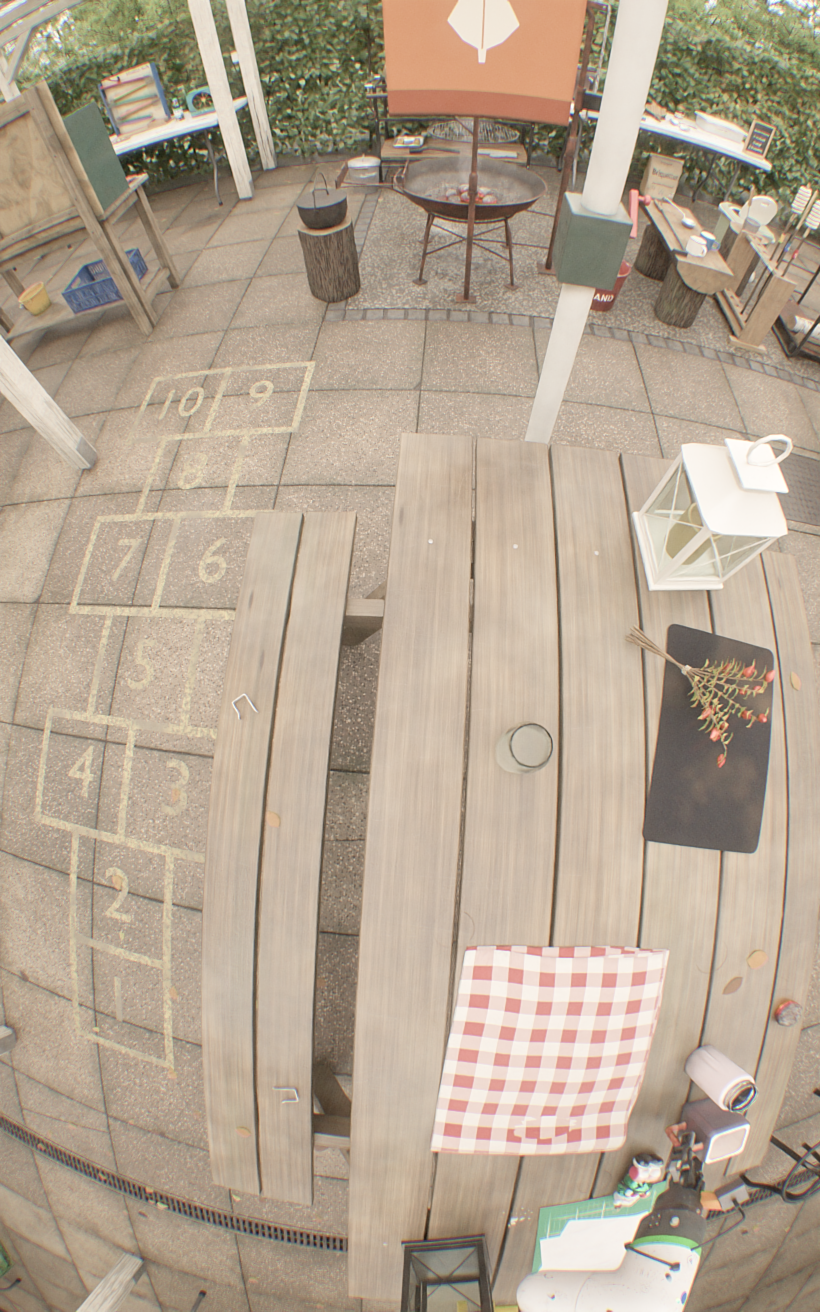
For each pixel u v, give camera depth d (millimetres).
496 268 2126
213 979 868
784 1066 735
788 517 1672
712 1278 649
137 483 1759
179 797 1411
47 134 838
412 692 742
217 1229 888
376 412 1815
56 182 1098
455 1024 593
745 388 1882
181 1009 1206
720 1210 839
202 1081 1126
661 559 739
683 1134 447
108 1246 758
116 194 1355
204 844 1370
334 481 1722
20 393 1254
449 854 673
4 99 1303
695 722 713
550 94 438
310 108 2265
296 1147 737
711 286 1676
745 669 606
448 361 1897
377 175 2353
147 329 2015
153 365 1975
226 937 898
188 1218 897
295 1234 914
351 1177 503
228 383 1900
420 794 699
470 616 1125
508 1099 548
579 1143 498
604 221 636
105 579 1637
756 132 1514
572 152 1425
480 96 460
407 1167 511
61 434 1523
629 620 768
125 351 2031
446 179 1822
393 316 2001
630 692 734
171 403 1883
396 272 2120
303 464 1749
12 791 1407
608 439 1766
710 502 580
